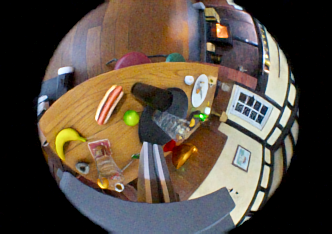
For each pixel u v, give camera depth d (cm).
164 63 31.3
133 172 47.2
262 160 77.8
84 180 37.1
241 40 84.6
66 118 11.8
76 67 35.6
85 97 16.0
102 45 45.4
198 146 135.0
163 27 76.4
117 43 56.0
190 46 130.3
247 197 36.8
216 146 131.0
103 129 24.5
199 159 114.9
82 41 23.3
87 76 51.1
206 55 160.1
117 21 35.5
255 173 66.1
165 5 45.1
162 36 85.7
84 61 40.1
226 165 101.6
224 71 143.6
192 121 68.5
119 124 28.8
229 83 149.2
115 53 61.7
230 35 86.3
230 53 151.3
